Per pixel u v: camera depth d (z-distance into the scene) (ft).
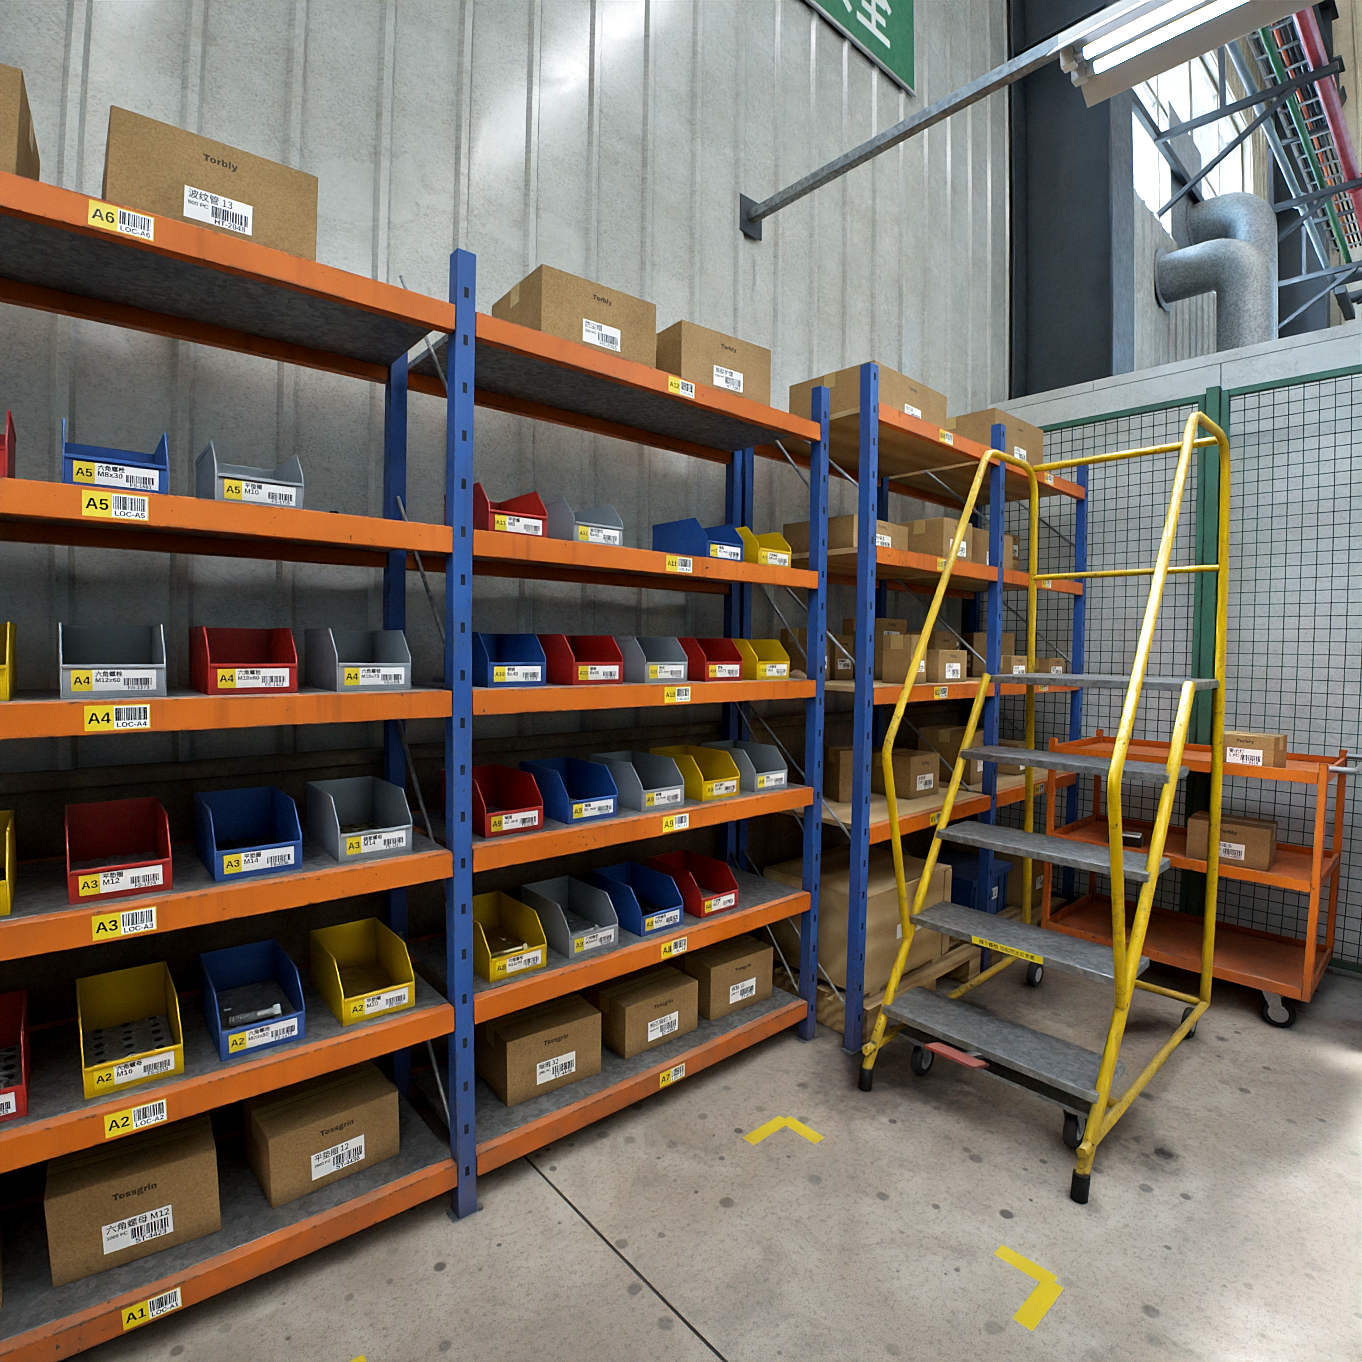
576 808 5.914
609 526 6.001
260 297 4.642
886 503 10.431
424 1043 6.541
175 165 3.990
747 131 9.089
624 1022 6.533
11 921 3.546
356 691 4.747
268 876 4.402
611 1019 6.685
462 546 5.006
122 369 5.096
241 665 4.299
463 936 5.118
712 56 8.655
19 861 4.528
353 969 5.484
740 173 8.968
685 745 7.706
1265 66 19.052
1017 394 13.767
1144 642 5.667
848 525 7.910
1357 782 9.018
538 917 6.288
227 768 5.390
